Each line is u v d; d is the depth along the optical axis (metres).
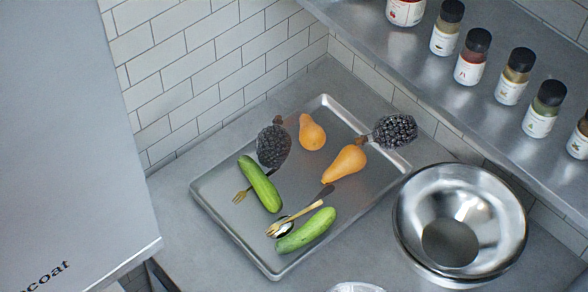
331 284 1.593
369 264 1.624
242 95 1.851
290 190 1.720
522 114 1.217
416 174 1.601
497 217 1.626
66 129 0.561
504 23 1.345
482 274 1.552
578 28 1.292
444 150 1.815
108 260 0.730
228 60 1.710
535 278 1.609
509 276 1.611
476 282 1.477
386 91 1.884
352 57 1.922
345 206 1.695
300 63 1.947
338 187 1.727
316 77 1.953
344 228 1.651
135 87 1.540
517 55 1.151
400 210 1.612
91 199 0.643
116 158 0.629
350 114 1.830
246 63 1.770
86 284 0.731
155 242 0.769
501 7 1.371
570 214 1.119
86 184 0.624
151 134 1.688
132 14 1.394
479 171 1.613
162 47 1.517
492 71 1.273
